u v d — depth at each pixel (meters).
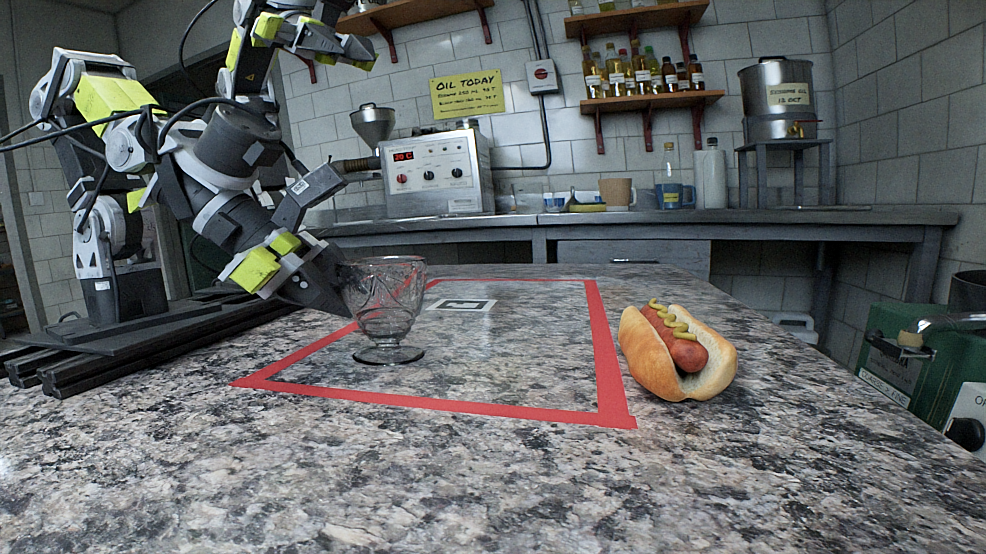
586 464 0.184
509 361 0.338
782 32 0.857
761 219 0.769
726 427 0.181
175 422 0.305
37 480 0.237
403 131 1.836
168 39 2.373
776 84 0.798
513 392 0.279
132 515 0.198
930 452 0.109
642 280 0.598
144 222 0.478
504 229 1.220
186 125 0.373
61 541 0.180
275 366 0.404
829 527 0.099
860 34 0.647
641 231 0.991
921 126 0.537
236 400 0.333
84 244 0.475
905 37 0.511
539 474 0.185
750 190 1.107
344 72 1.881
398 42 1.686
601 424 0.216
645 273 0.656
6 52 2.056
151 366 0.451
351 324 0.529
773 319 1.102
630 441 0.193
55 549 0.174
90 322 0.515
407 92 1.757
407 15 1.519
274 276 0.346
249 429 0.281
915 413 0.281
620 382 0.263
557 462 0.191
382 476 0.208
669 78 1.051
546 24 1.323
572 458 0.191
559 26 1.299
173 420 0.308
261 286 0.331
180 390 0.369
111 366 0.420
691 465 0.161
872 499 0.101
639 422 0.209
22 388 0.416
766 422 0.174
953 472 0.094
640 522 0.137
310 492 0.203
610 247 1.059
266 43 0.528
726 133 1.102
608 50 1.152
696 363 0.197
